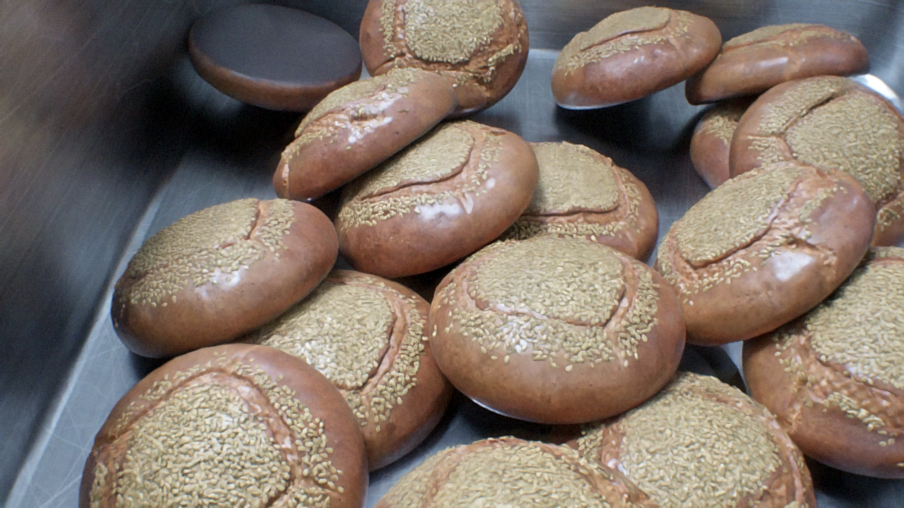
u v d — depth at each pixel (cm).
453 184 41.1
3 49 34.0
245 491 29.4
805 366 34.8
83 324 41.3
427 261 40.3
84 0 40.8
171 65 52.2
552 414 33.4
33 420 36.7
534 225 43.4
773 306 35.1
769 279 35.3
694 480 31.5
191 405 31.3
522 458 29.3
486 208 40.1
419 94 43.6
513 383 33.4
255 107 57.1
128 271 39.3
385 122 42.3
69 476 35.5
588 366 33.1
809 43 48.5
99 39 42.5
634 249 44.0
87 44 41.3
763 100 47.1
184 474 29.6
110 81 43.9
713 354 41.0
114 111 44.5
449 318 36.0
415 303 40.2
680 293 38.7
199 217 39.5
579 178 45.2
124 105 45.7
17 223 35.4
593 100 52.2
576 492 27.6
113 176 44.5
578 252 37.3
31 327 36.6
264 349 33.9
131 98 46.5
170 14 51.8
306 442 30.4
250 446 30.1
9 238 34.8
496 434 37.6
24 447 35.9
